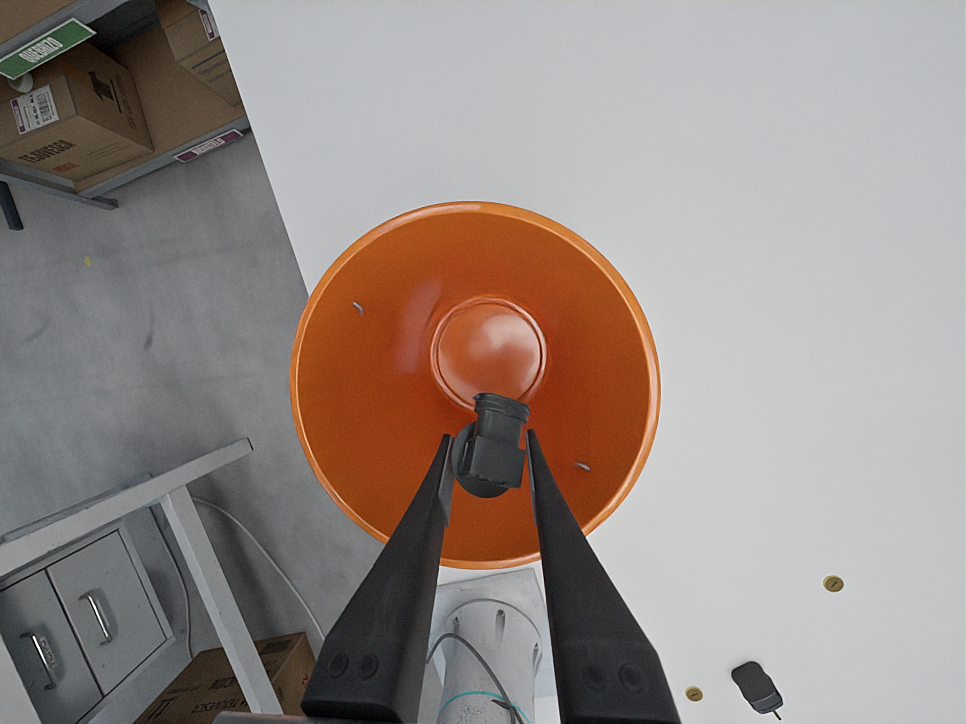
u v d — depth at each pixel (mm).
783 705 496
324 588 1421
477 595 528
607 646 75
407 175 496
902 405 437
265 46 506
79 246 1422
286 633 1471
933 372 428
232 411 1398
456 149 483
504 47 461
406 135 491
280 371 1349
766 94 424
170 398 1434
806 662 485
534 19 452
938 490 441
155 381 1436
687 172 445
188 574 1513
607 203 462
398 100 487
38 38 748
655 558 501
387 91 488
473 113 475
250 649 1120
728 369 461
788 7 412
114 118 1086
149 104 1184
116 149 1148
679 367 470
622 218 461
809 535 468
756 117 428
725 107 431
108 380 1469
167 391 1433
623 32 439
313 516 1394
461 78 472
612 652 74
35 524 1116
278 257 1302
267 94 513
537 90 460
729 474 475
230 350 1371
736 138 433
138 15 1131
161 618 976
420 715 1417
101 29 1139
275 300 1321
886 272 425
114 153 1164
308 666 1418
